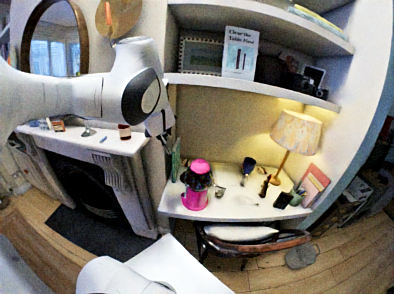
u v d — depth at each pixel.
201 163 0.530
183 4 0.346
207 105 0.802
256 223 0.807
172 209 0.588
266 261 0.785
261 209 0.588
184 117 0.853
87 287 0.082
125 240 0.935
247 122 0.823
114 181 0.587
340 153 0.416
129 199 0.725
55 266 0.483
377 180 0.571
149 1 0.335
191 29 0.597
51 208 0.970
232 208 0.605
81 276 0.101
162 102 0.301
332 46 0.333
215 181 0.796
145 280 0.139
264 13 0.320
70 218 0.958
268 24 0.390
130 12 0.348
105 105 0.164
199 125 0.868
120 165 0.563
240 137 0.877
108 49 0.429
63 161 0.743
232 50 0.456
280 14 0.308
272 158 0.928
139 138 0.529
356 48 0.264
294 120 0.537
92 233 0.902
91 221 1.016
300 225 0.594
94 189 1.208
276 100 0.732
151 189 0.774
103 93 0.158
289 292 0.474
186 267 0.368
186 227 1.164
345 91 0.382
